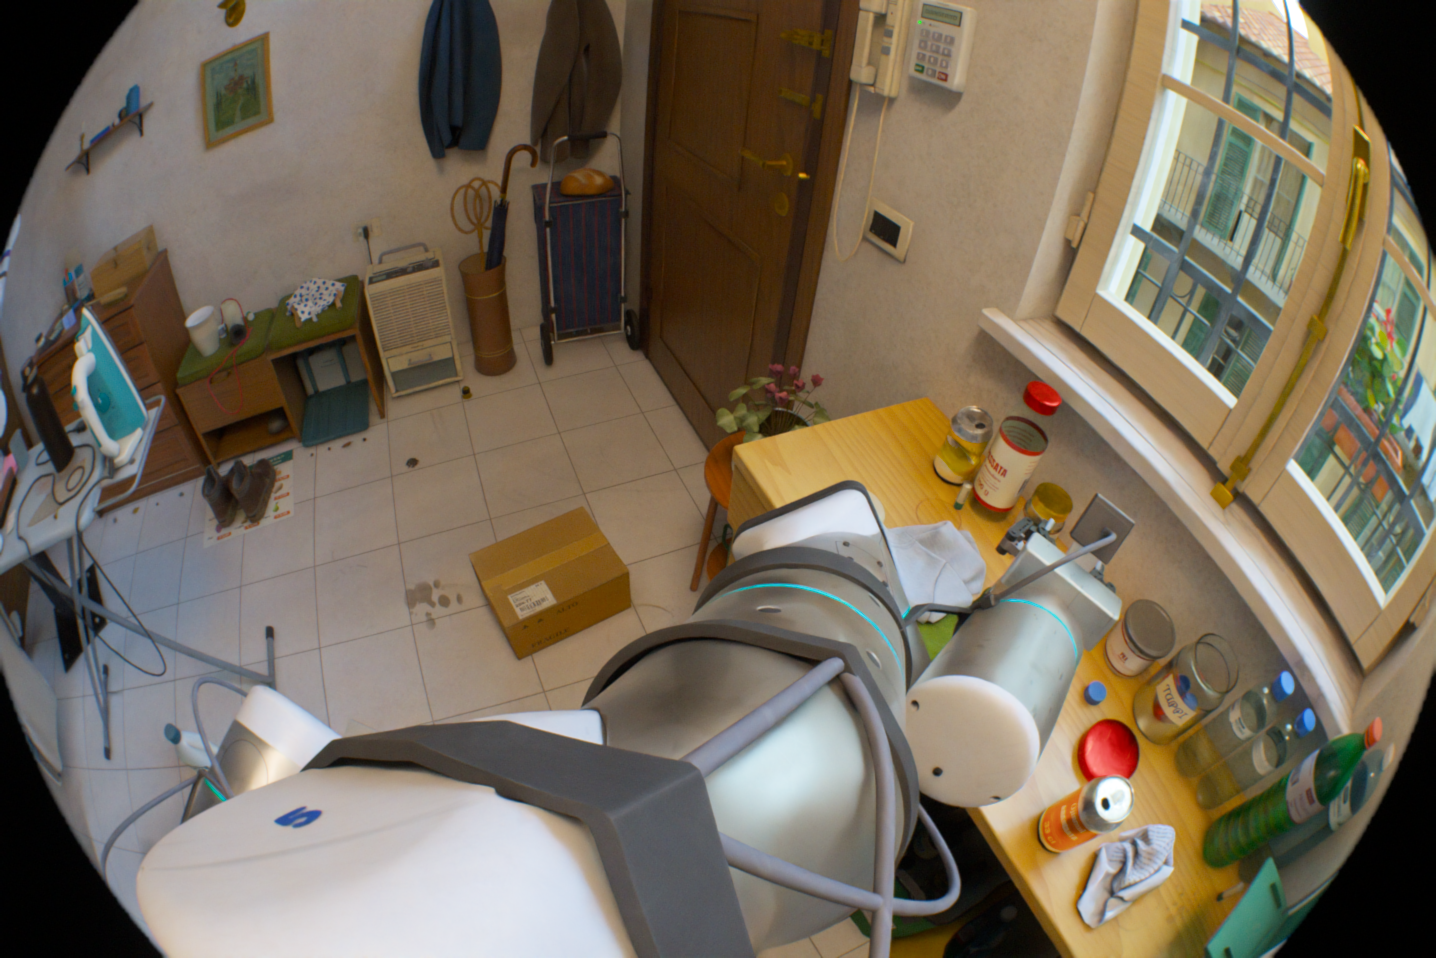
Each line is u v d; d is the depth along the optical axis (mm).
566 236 2082
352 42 1399
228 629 1382
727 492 1268
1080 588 383
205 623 1373
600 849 63
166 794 228
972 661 328
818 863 118
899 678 218
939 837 255
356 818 65
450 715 1355
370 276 1894
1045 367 758
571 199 1993
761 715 104
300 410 2012
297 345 1723
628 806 67
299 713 322
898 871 812
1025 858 497
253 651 1355
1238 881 395
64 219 972
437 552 1708
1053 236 738
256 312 1807
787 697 115
